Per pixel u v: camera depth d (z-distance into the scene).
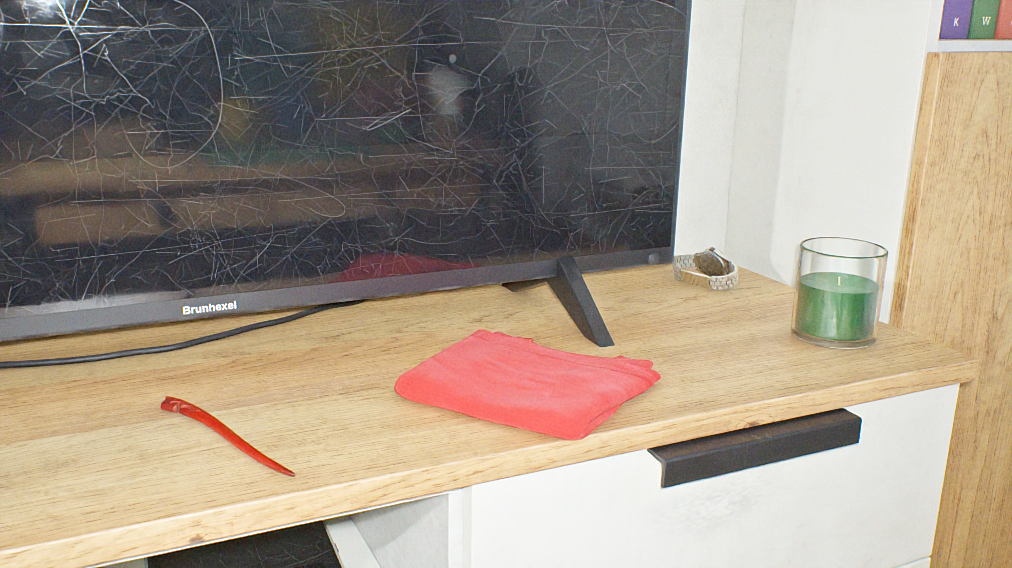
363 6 0.801
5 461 0.656
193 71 0.757
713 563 0.813
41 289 0.753
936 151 0.952
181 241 0.789
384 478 0.645
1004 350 1.083
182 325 0.932
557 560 0.739
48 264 0.750
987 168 0.990
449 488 0.669
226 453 0.672
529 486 0.708
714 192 1.225
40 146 0.725
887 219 1.000
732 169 1.221
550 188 0.923
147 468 0.649
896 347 0.904
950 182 0.973
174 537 0.592
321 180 0.825
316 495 0.626
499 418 0.716
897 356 0.881
